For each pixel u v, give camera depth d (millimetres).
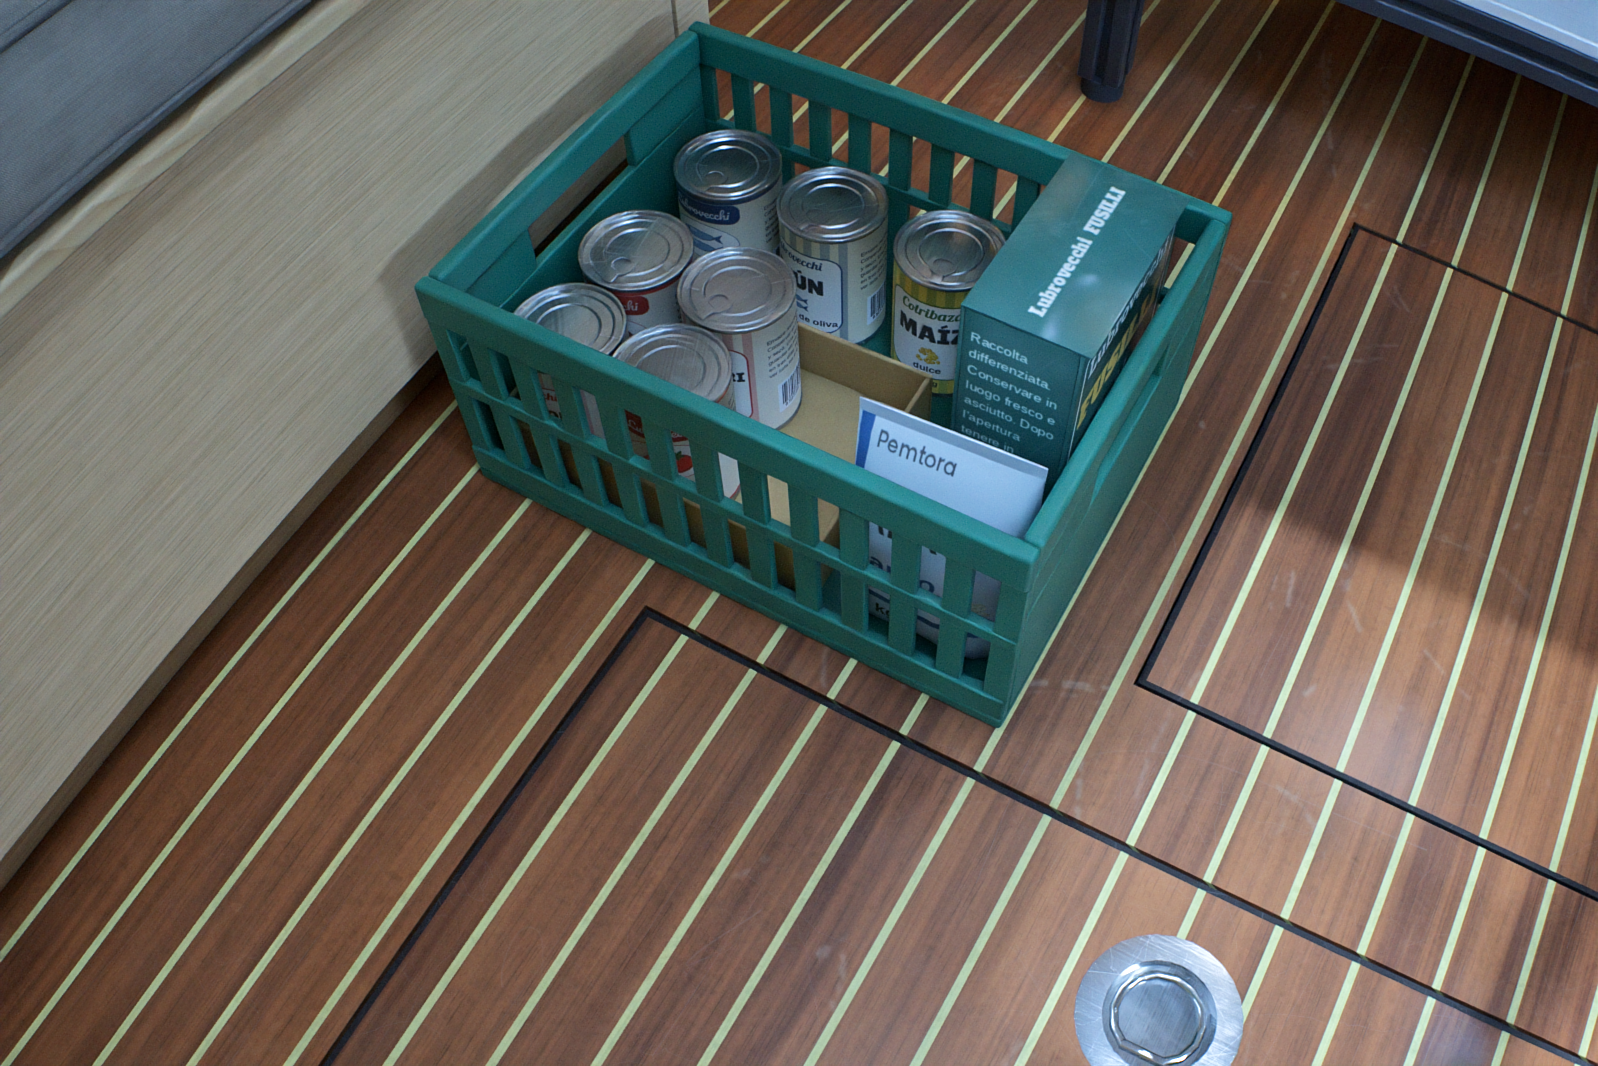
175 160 561
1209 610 877
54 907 726
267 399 727
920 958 747
